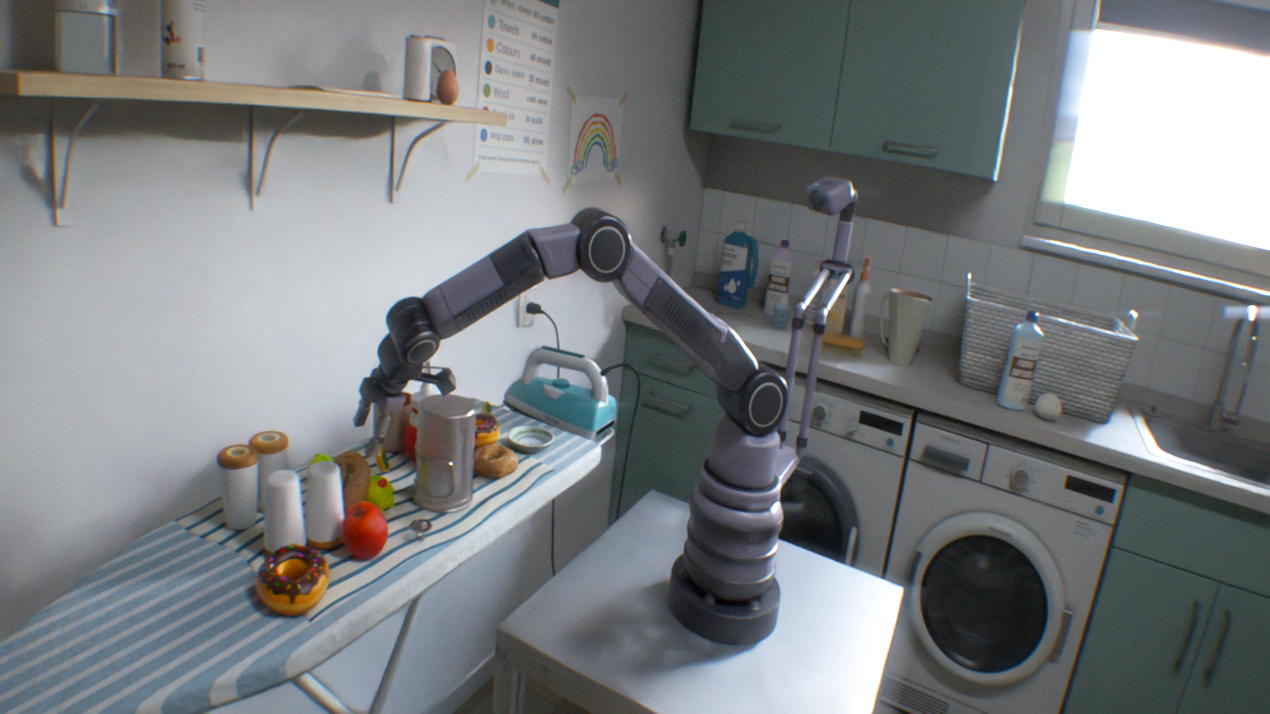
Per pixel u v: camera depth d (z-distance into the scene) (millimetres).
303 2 1228
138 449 1111
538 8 1808
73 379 997
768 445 1175
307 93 1062
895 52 2233
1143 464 1812
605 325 2439
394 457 1328
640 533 1484
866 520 2252
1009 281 2460
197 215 1133
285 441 1086
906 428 2144
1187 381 2225
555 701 2154
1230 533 1757
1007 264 2455
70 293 972
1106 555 1958
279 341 1325
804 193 2773
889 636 1276
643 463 2628
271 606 880
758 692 1101
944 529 2099
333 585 962
